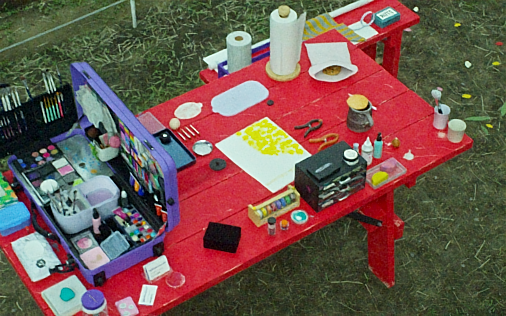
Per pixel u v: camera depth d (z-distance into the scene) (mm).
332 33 4600
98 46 5772
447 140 4062
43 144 3927
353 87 4316
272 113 4199
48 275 3546
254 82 4336
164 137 4069
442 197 4852
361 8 5255
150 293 3508
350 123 4095
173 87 5492
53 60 5682
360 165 3757
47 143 3930
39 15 5864
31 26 5786
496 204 4813
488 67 5580
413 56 5662
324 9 6007
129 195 3746
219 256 3629
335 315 4344
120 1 5698
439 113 4089
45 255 3575
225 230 3651
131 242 3606
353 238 4667
